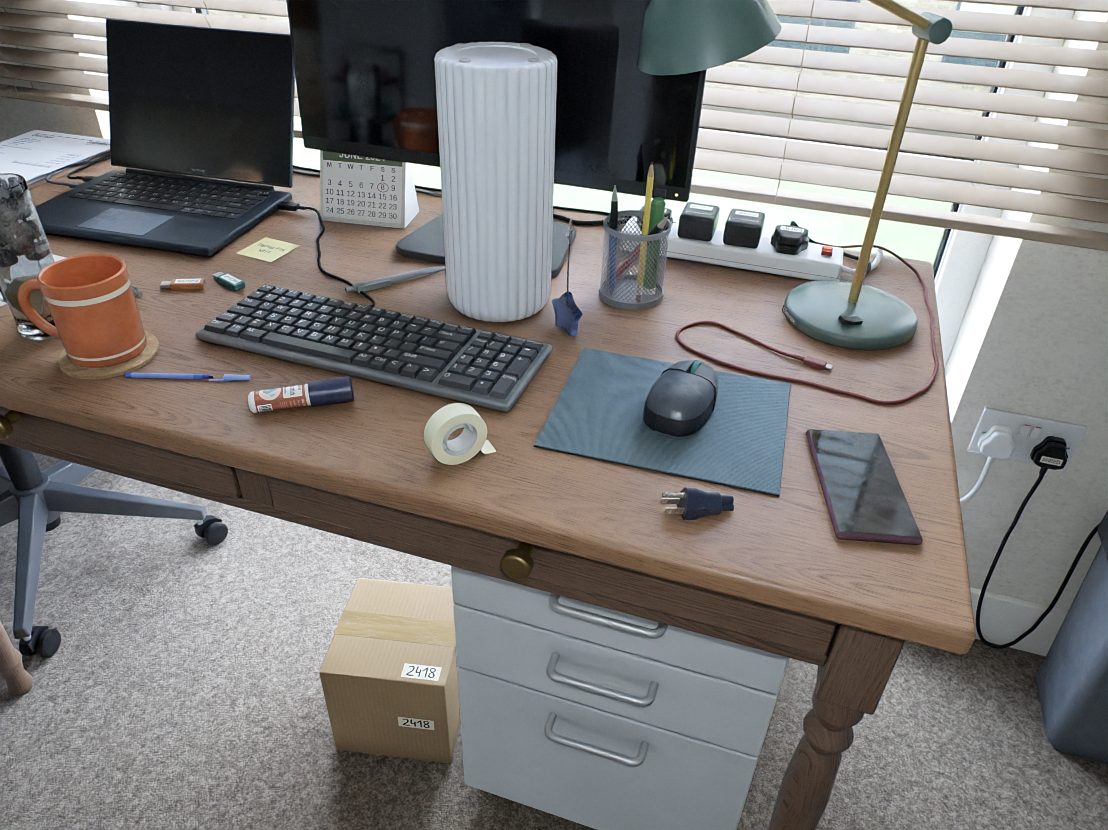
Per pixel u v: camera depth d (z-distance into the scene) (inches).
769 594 25.46
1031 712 55.43
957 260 53.10
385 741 50.70
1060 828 48.93
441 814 48.64
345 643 49.02
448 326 36.31
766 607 27.90
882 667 27.50
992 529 55.55
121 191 48.66
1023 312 47.05
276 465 29.71
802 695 56.07
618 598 30.02
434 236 44.91
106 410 31.76
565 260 43.93
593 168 39.89
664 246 39.76
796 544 26.70
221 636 58.85
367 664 47.83
